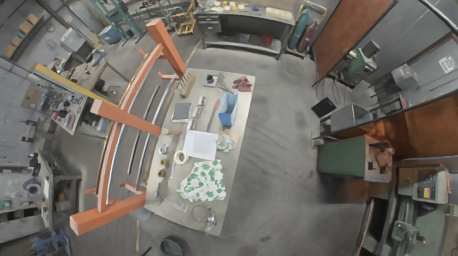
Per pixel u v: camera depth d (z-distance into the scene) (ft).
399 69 3.530
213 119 2.999
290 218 4.900
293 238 4.612
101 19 9.317
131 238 4.537
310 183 5.273
